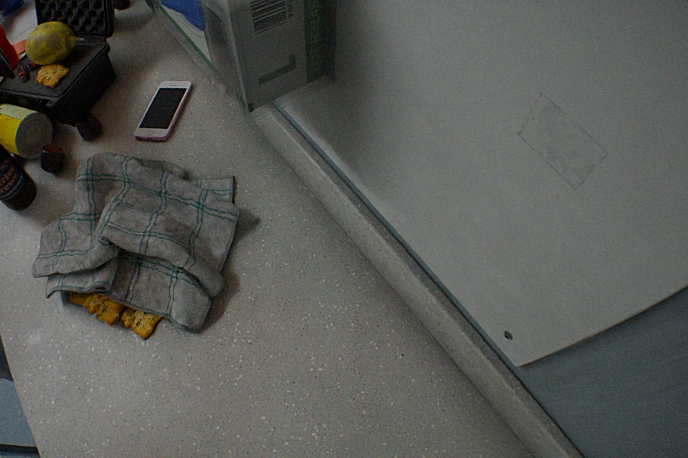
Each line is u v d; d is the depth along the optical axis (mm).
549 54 142
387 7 208
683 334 153
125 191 443
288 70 278
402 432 365
